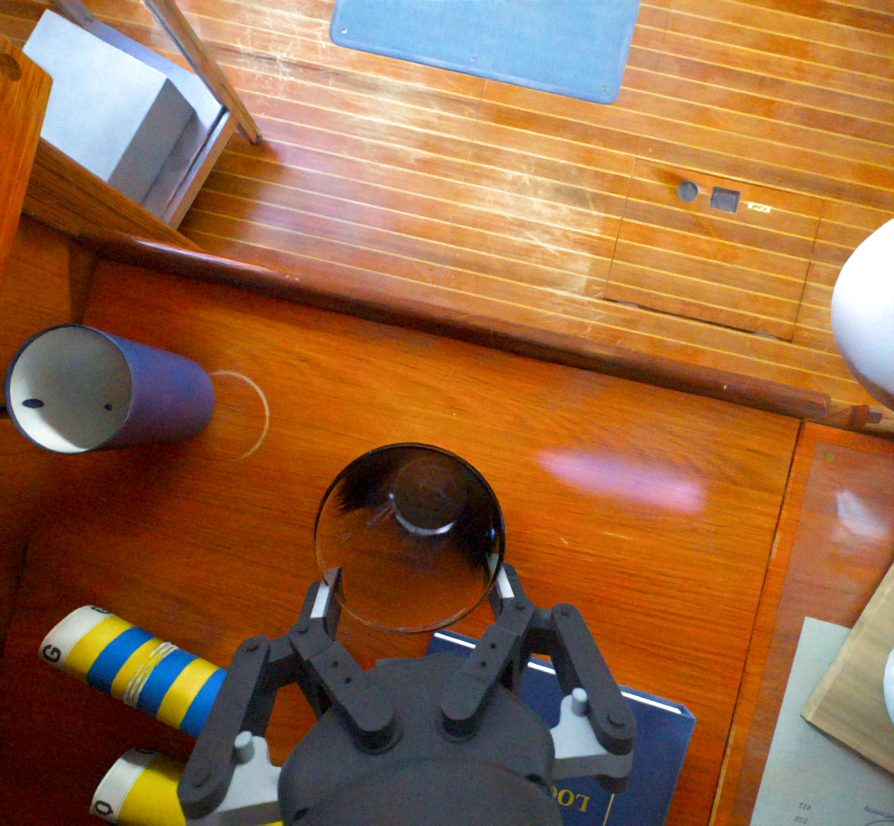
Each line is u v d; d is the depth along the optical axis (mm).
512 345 324
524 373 344
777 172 1178
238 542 346
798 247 1176
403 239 1191
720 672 339
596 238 1183
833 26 1180
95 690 346
